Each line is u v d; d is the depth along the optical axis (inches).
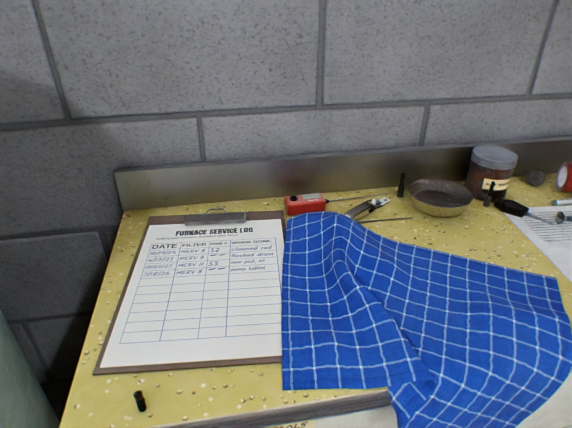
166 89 25.43
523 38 27.64
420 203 27.28
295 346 18.14
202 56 24.78
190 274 22.42
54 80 24.12
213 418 15.65
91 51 23.56
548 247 24.69
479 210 28.36
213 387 16.69
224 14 23.78
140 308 20.24
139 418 15.54
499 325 18.71
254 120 27.49
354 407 16.57
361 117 28.71
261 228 26.22
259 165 28.35
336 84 27.12
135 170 27.04
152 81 25.03
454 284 21.83
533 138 32.13
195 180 28.11
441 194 29.59
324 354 17.59
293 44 25.34
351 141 29.55
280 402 16.12
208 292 21.22
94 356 17.97
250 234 25.66
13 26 22.24
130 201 28.09
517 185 31.49
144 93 25.32
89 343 18.59
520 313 19.23
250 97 26.62
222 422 15.64
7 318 32.45
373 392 16.59
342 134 29.14
